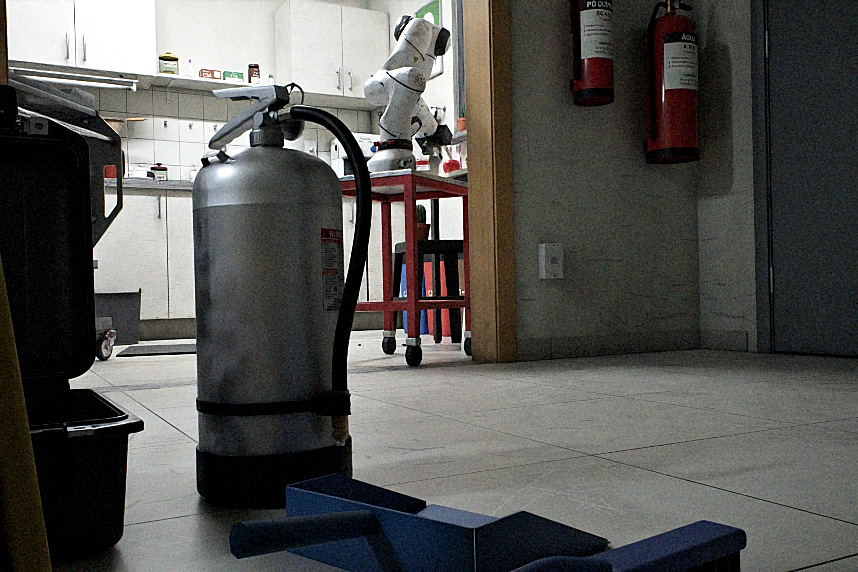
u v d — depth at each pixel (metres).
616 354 2.845
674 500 0.895
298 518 0.615
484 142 2.651
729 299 2.930
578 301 2.778
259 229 0.897
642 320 2.915
